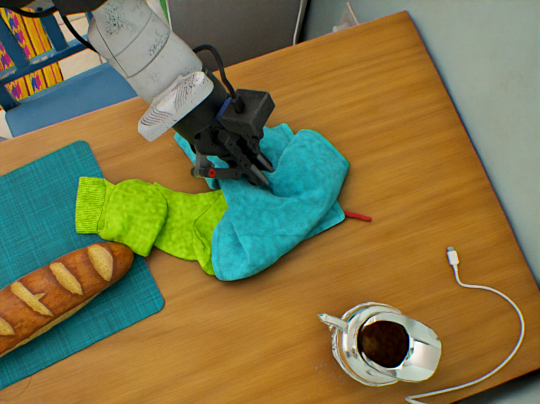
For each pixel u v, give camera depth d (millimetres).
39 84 1452
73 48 999
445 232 726
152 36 542
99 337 703
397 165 745
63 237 729
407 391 687
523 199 702
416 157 747
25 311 662
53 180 745
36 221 734
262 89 770
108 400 690
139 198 714
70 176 746
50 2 517
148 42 541
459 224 728
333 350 629
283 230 697
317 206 690
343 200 737
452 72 761
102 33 527
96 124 763
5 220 735
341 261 720
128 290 714
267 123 760
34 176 747
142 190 722
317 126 758
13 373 695
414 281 714
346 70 774
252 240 679
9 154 756
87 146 754
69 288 669
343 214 722
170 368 696
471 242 723
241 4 1094
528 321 701
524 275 713
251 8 1118
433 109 760
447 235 725
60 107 1050
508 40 625
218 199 709
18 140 760
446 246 722
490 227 726
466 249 721
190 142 629
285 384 690
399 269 717
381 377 600
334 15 1088
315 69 775
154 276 720
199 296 714
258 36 1228
